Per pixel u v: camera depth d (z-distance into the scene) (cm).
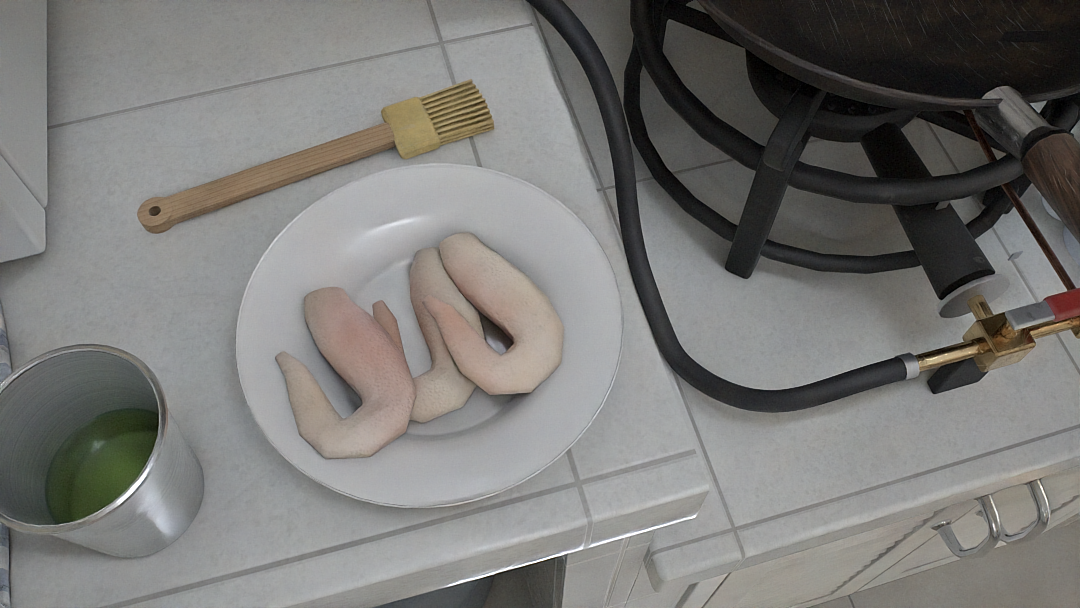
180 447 39.8
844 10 67.1
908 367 59.8
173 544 42.8
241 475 44.4
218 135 54.6
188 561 42.4
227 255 50.5
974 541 110.8
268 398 43.2
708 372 66.4
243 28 58.9
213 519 43.3
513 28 58.7
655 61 65.9
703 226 75.3
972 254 62.6
